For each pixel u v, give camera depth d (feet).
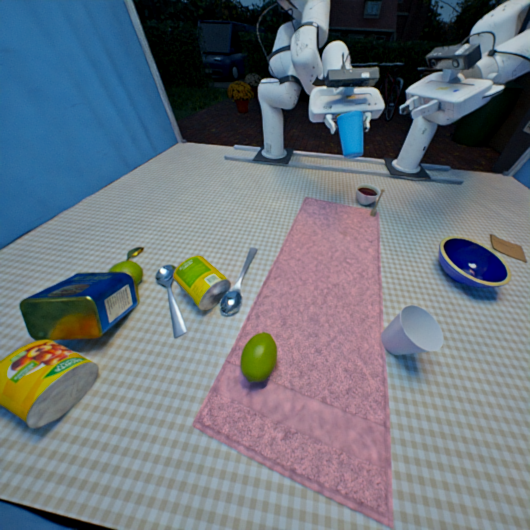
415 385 1.106
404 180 2.893
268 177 2.785
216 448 0.903
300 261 1.697
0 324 1.245
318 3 1.864
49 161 1.911
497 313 1.440
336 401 1.031
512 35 1.354
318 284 1.539
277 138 2.903
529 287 1.618
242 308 1.387
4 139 1.616
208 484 0.828
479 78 1.301
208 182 2.616
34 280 1.476
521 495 0.842
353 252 1.799
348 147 1.545
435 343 1.031
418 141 2.637
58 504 0.778
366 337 1.269
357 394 1.056
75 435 0.913
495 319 1.406
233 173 2.827
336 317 1.355
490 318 1.410
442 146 11.334
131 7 2.405
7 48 1.583
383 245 1.899
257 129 12.179
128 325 1.273
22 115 1.696
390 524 0.769
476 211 2.387
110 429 0.932
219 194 2.420
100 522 0.753
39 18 1.730
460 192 2.706
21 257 1.621
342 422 0.974
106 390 1.034
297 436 0.932
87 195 2.261
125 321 1.290
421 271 1.690
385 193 2.603
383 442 0.930
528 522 0.793
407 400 1.057
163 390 1.044
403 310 1.147
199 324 1.296
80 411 0.972
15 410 0.831
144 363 1.127
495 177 3.096
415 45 17.379
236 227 1.997
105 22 2.221
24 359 0.931
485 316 1.420
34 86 1.755
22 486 0.805
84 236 1.820
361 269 1.663
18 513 0.742
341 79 1.453
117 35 2.355
